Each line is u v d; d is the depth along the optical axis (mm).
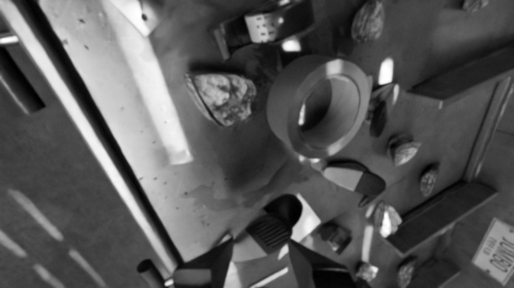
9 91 197
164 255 285
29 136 942
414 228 560
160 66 216
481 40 428
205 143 267
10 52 825
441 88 361
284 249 410
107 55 196
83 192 1115
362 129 369
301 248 216
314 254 200
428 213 586
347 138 293
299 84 233
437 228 550
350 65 248
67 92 181
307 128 320
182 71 226
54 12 173
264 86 267
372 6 260
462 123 527
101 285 1372
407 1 302
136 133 231
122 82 209
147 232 262
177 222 296
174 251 313
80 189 1103
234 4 220
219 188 301
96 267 1309
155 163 252
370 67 323
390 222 483
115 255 1328
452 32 387
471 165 619
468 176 636
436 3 325
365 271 550
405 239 542
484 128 565
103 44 192
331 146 286
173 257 297
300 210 244
